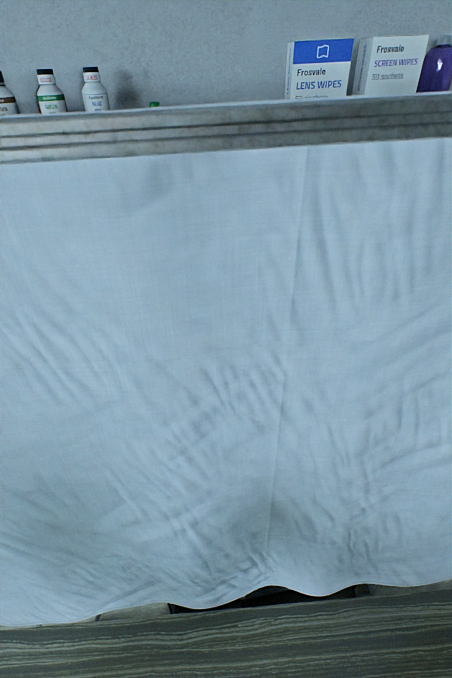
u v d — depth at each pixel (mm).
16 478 408
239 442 405
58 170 228
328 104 191
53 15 724
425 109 195
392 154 239
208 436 386
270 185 251
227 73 806
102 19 734
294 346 335
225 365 338
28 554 492
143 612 992
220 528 495
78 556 522
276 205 260
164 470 404
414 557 582
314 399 373
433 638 588
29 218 247
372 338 324
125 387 334
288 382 362
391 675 554
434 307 314
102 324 295
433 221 267
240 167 243
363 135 200
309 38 785
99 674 569
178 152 199
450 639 586
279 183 251
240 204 256
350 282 294
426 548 564
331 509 482
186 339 310
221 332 316
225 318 308
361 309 307
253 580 626
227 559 550
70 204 240
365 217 263
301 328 323
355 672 559
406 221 264
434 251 281
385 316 311
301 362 346
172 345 310
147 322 293
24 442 380
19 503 432
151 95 815
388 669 560
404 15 779
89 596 591
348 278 292
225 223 262
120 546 517
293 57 673
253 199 256
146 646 594
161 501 441
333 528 509
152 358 314
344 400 368
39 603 577
